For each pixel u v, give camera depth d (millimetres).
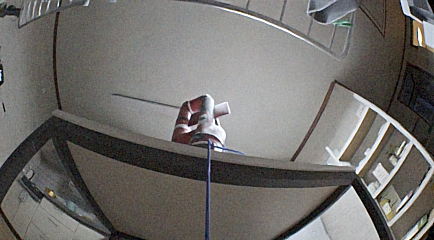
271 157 2322
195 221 593
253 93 1804
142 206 542
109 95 1787
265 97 1827
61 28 1192
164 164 342
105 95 1785
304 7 1245
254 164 404
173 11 1334
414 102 1447
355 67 1539
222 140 607
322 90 1757
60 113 333
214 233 682
